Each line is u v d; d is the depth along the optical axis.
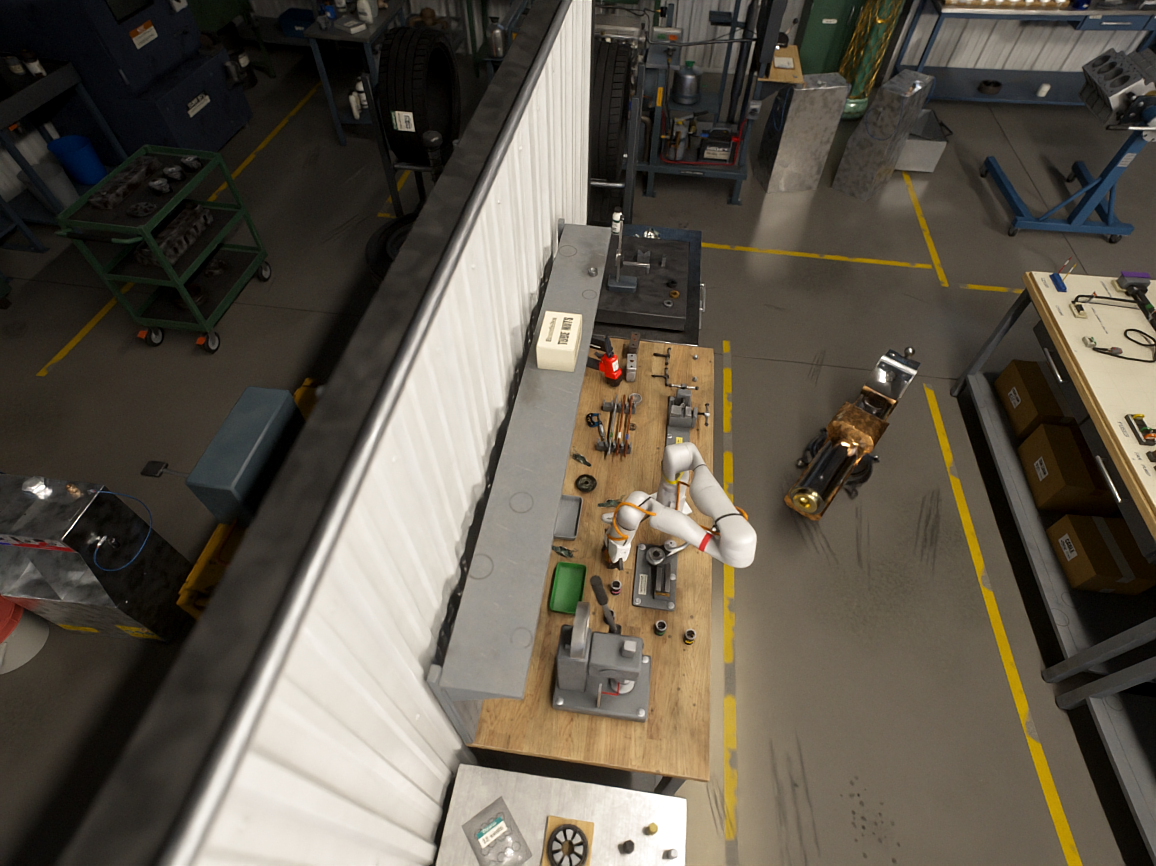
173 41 4.867
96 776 2.453
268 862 0.777
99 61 4.423
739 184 4.935
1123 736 2.438
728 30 6.381
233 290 3.945
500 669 1.305
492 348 1.595
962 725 2.627
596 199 3.719
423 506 1.204
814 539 3.162
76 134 4.898
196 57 5.090
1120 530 2.822
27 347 3.891
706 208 5.035
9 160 4.638
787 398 3.759
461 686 1.282
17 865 2.291
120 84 4.528
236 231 4.707
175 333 4.001
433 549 1.329
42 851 2.314
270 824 0.776
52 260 4.429
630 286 2.883
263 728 0.730
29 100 4.094
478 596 1.405
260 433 1.643
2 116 3.951
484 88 6.334
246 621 0.710
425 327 0.968
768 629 2.864
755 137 5.802
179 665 0.678
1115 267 4.637
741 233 4.827
